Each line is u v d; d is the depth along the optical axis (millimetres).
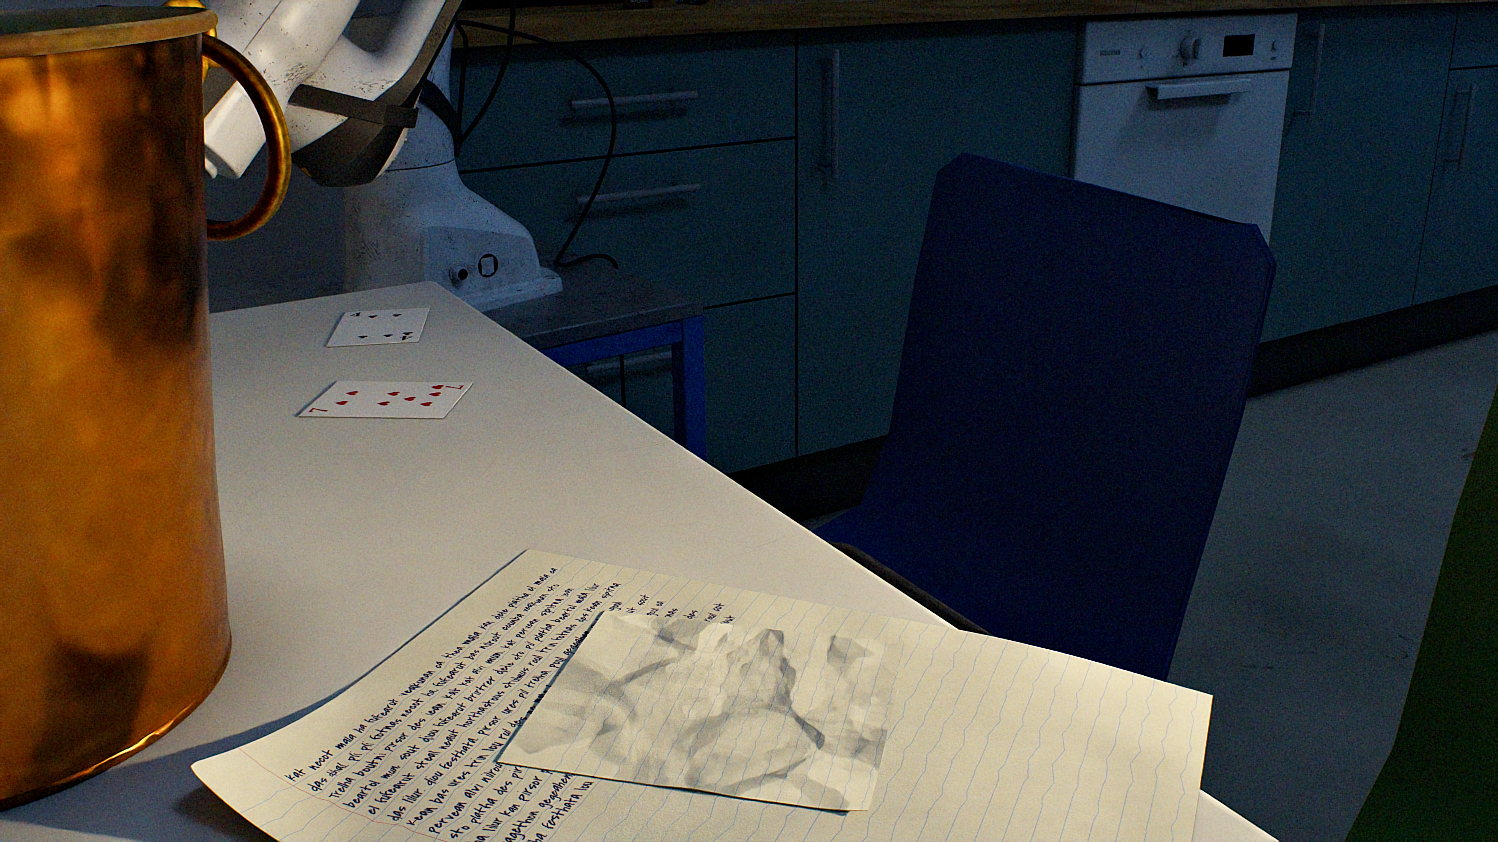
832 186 2092
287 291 1332
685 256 1990
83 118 356
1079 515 971
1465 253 3139
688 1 1924
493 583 549
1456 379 3029
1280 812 1535
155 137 386
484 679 477
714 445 2126
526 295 1281
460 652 496
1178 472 878
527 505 626
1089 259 963
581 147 1846
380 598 539
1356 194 2831
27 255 351
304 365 840
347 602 536
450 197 1230
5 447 363
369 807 406
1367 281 2951
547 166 1828
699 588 543
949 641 499
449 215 1229
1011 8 2122
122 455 399
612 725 448
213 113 778
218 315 959
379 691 470
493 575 557
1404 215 2952
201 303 438
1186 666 1852
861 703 458
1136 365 917
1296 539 2235
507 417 743
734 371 2102
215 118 779
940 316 1136
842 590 541
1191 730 446
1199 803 403
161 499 421
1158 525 895
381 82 910
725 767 423
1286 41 2533
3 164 338
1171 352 886
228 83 777
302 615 525
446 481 655
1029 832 391
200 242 433
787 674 477
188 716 456
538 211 1842
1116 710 454
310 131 897
